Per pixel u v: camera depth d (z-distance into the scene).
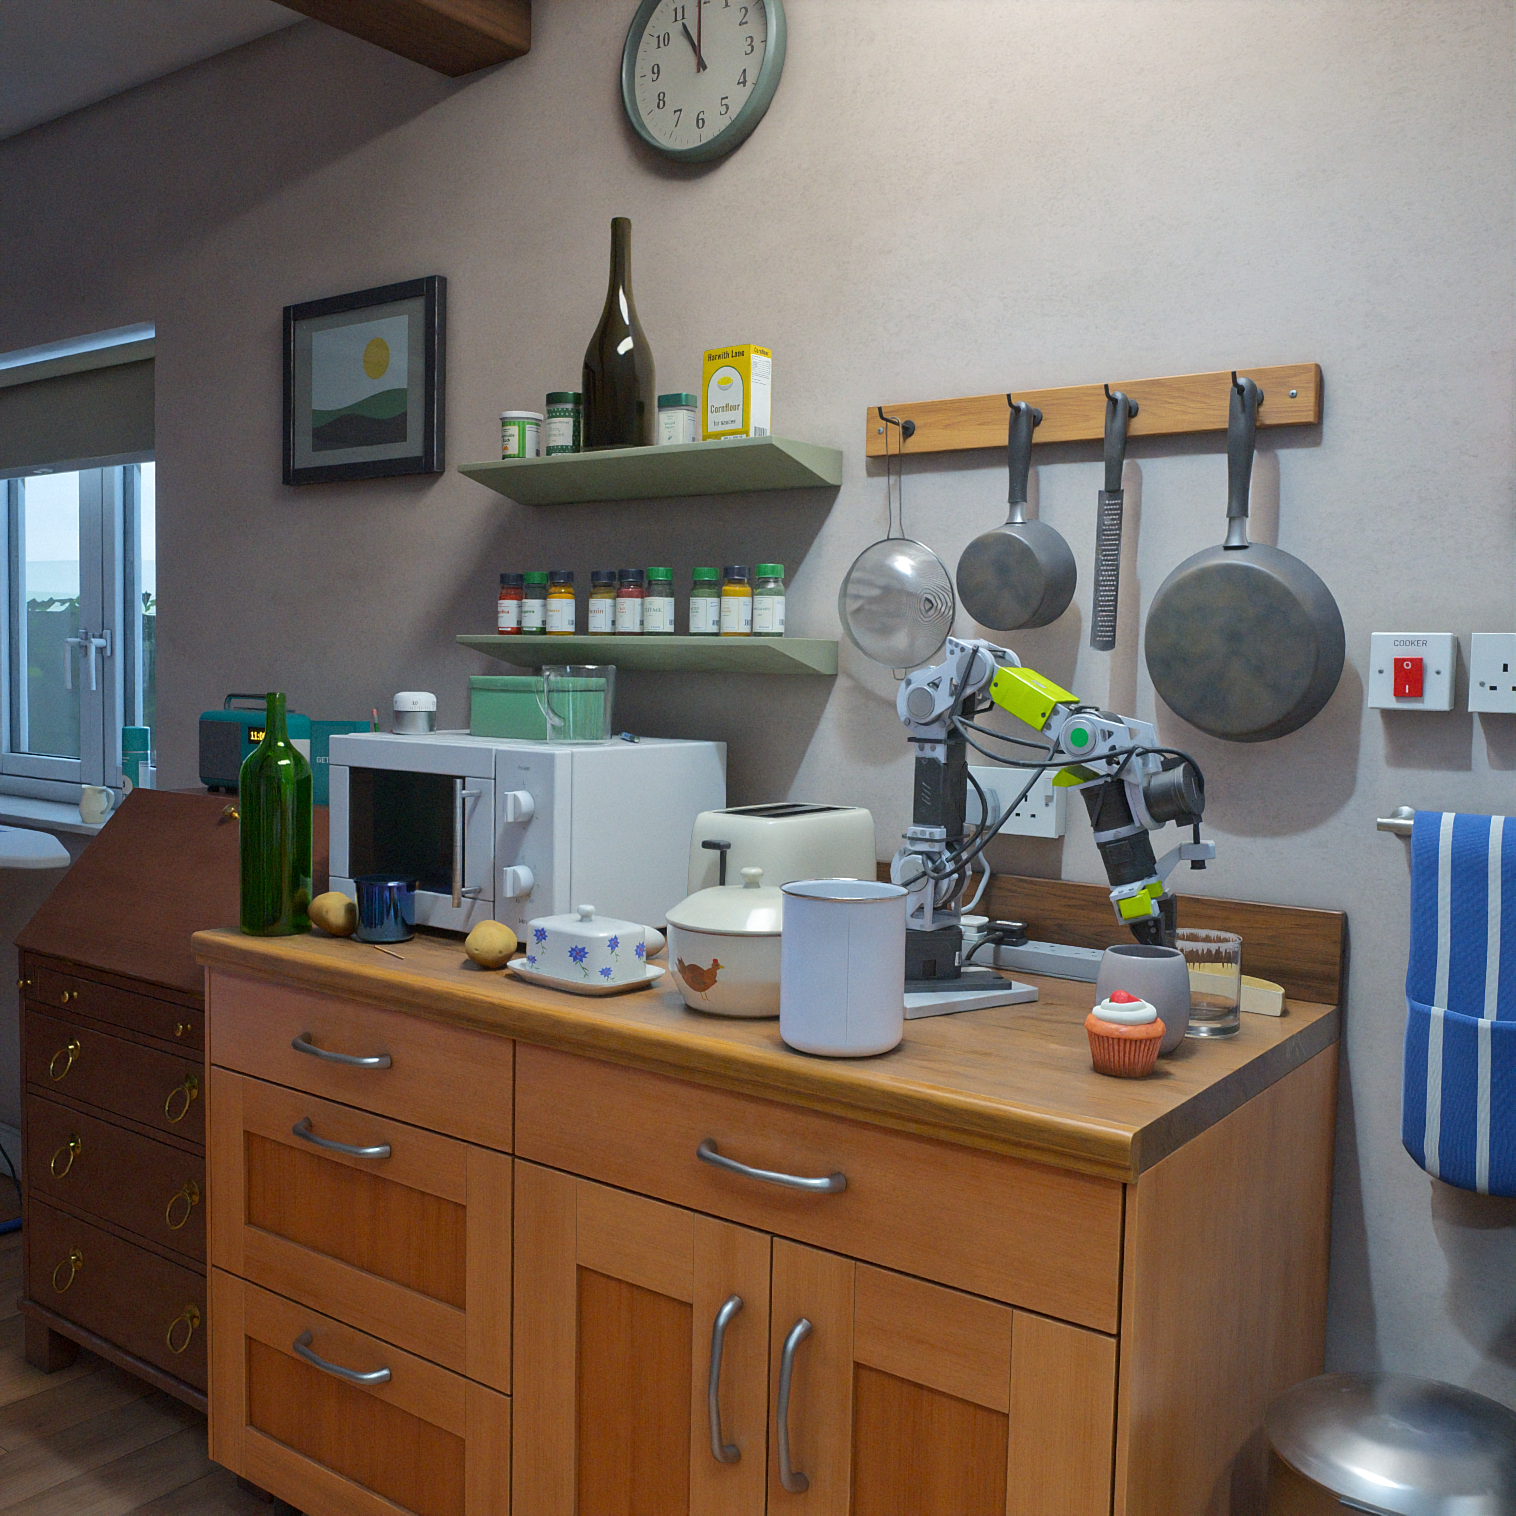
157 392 3.146
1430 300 1.651
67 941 2.543
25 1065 2.635
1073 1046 1.517
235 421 2.984
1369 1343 1.733
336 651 2.820
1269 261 1.755
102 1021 2.479
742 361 2.079
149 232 3.143
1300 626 1.666
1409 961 1.609
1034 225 1.933
